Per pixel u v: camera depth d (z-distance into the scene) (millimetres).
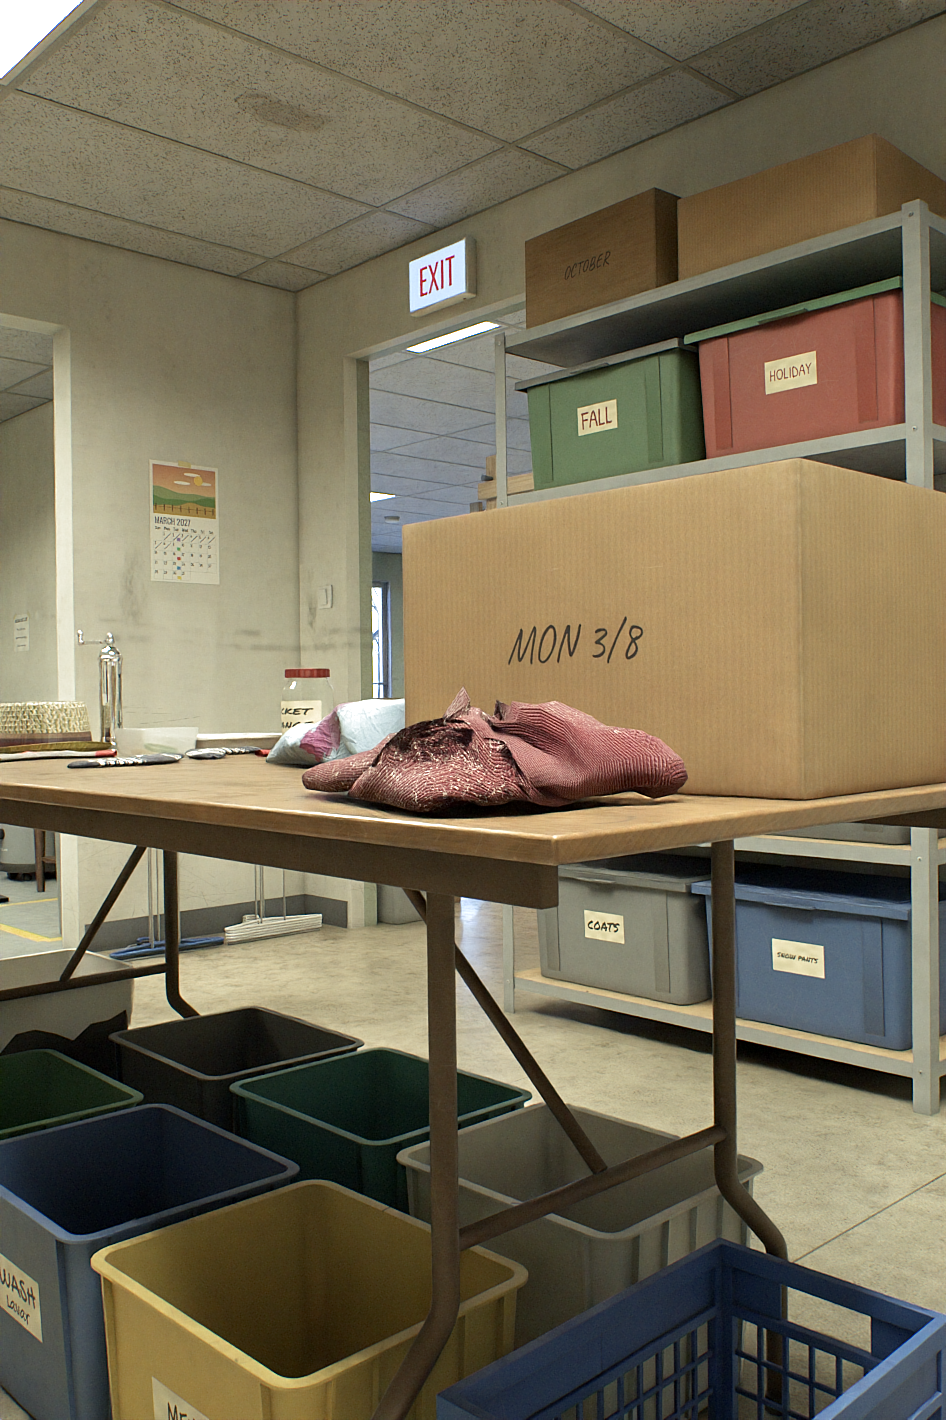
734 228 2799
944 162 2872
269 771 1506
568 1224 1341
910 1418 1088
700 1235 1422
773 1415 1433
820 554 988
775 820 913
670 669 1061
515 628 1192
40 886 5589
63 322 4150
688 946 2965
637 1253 1329
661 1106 2541
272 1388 1030
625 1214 1652
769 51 3035
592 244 3131
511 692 1198
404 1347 1116
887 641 1064
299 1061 1978
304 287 4734
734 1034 1366
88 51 2987
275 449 4730
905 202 2660
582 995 3138
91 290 4218
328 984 3691
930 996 2452
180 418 4451
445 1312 1076
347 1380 1071
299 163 3639
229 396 4591
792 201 2695
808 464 977
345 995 3549
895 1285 1746
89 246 4213
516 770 892
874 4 2827
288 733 1607
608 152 3597
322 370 4676
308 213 4016
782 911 2743
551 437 3243
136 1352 1223
